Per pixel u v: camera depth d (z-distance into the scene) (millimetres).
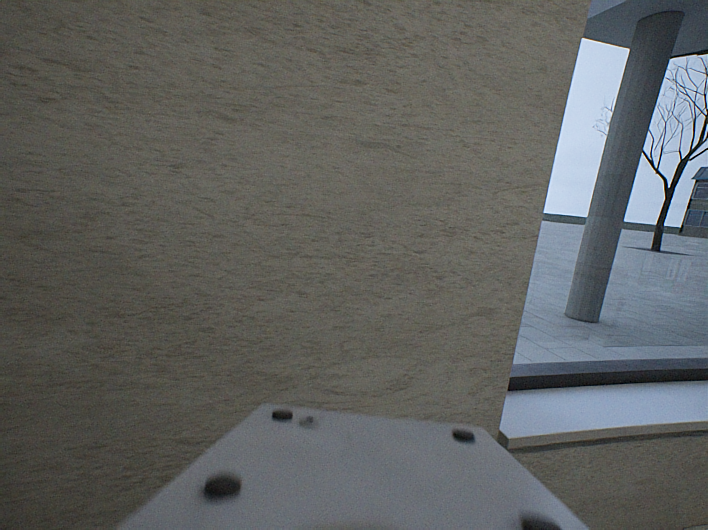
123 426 502
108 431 498
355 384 590
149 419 510
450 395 649
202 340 507
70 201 430
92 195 435
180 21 423
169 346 496
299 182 498
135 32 414
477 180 573
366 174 522
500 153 574
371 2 475
